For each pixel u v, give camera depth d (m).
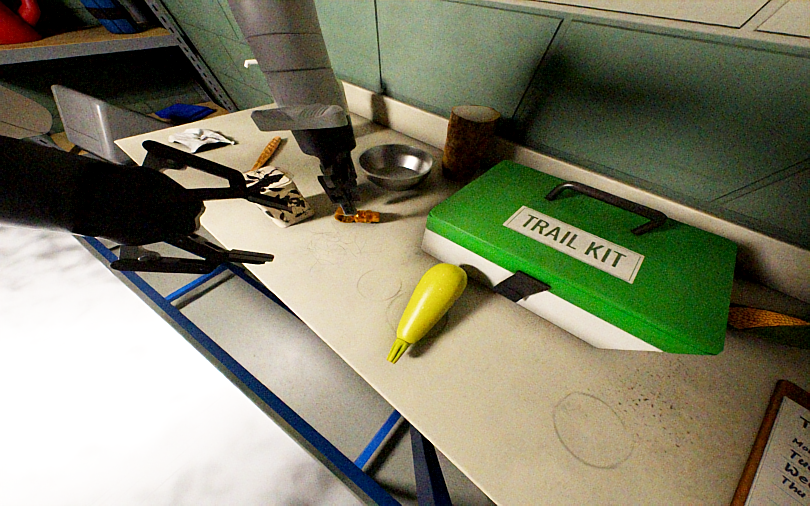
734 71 0.254
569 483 0.226
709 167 0.324
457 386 0.273
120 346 0.273
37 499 0.198
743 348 0.314
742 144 0.290
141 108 1.332
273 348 1.058
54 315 0.292
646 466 0.236
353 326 0.310
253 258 0.216
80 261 0.340
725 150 0.303
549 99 0.380
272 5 0.164
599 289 0.223
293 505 0.202
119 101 1.260
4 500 0.197
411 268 0.370
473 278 0.356
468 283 0.358
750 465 0.238
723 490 0.228
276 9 0.166
